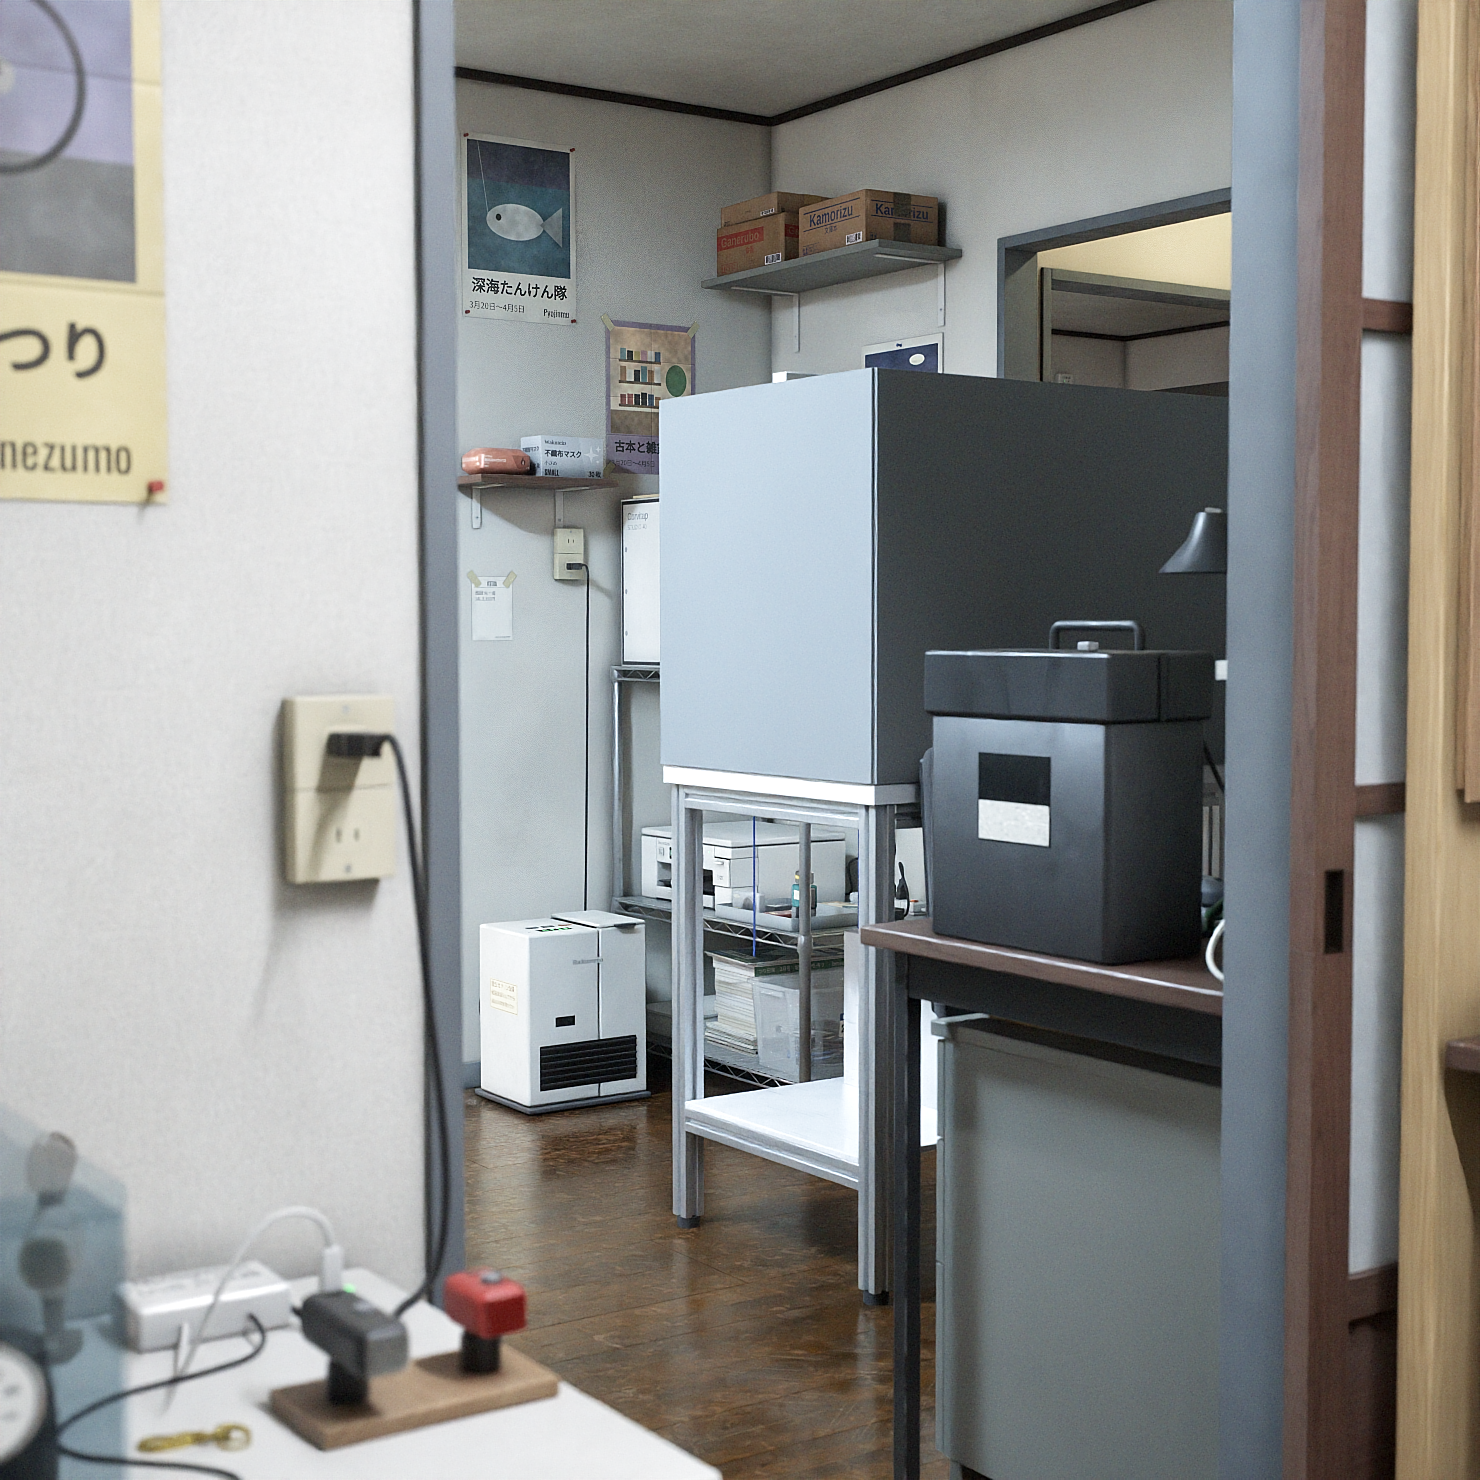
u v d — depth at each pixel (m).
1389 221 1.946
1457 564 1.884
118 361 1.321
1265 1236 2.001
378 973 1.440
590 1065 4.828
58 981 1.318
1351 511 1.916
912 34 4.629
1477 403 1.854
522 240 5.012
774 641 3.547
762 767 3.587
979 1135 2.578
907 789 3.396
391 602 1.433
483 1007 4.907
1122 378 9.553
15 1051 1.305
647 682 5.263
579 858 5.176
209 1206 1.380
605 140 5.128
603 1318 3.365
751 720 3.608
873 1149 3.404
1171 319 9.007
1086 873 2.311
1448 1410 1.930
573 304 5.097
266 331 1.375
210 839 1.369
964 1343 2.614
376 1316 1.129
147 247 1.328
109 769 1.330
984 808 2.444
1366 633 1.953
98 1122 1.336
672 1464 1.094
